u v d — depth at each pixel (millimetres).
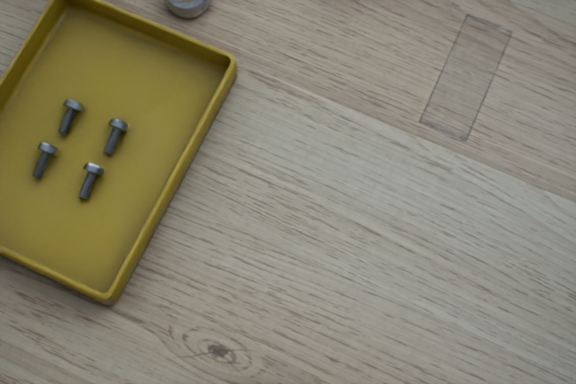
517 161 511
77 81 527
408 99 525
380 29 541
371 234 497
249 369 473
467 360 474
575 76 529
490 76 530
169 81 526
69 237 494
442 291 486
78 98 523
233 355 475
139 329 480
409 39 538
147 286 488
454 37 538
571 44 536
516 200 503
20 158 510
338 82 529
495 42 537
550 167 510
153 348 477
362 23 542
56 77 528
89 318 482
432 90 527
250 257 493
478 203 503
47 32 534
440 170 510
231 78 516
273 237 497
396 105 524
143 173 507
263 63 533
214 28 541
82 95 524
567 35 538
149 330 480
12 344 478
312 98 525
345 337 478
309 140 516
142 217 498
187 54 531
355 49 536
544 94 525
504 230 498
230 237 497
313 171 510
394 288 487
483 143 515
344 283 488
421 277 489
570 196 504
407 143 515
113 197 502
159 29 520
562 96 525
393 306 484
